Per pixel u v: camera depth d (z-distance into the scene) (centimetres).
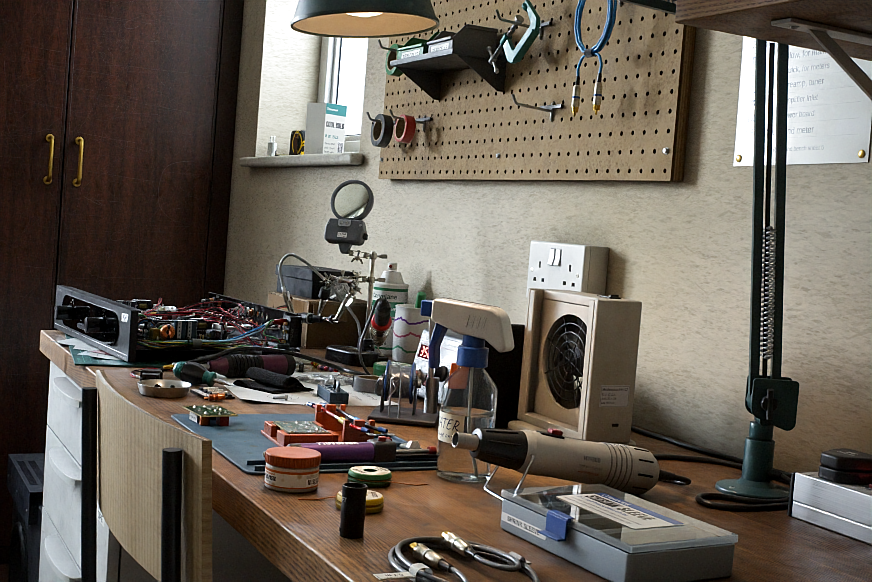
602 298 131.0
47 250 303.1
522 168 180.1
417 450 117.7
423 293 200.3
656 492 114.5
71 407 180.9
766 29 100.2
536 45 178.0
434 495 106.1
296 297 217.6
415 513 99.0
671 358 149.4
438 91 206.1
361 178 242.0
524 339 141.7
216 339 183.2
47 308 304.4
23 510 232.7
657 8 115.5
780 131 115.5
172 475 99.6
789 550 96.1
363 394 163.1
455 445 105.3
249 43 314.9
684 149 148.4
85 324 180.4
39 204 301.2
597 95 154.5
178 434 101.2
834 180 125.9
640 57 154.3
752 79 137.9
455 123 200.7
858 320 122.0
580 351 134.5
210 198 321.1
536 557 88.4
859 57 110.2
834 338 124.9
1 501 303.2
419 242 216.3
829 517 104.0
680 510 107.6
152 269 316.1
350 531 89.5
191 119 317.3
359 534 89.8
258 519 97.2
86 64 303.4
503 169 185.3
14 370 301.9
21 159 298.1
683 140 148.2
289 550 90.3
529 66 179.6
